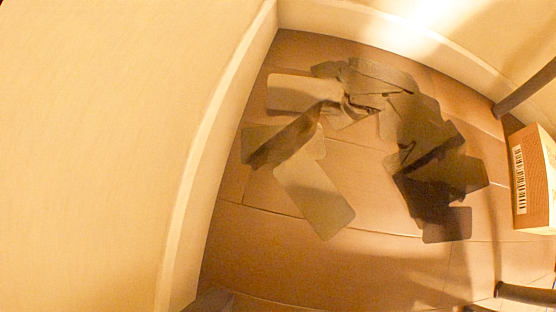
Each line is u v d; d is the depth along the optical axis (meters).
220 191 0.299
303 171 0.307
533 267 0.212
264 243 0.277
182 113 0.187
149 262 0.158
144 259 0.150
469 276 0.243
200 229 0.254
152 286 0.159
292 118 0.335
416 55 0.371
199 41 0.174
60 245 0.057
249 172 0.309
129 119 0.116
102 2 0.052
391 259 0.266
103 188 0.099
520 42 0.167
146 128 0.138
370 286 0.255
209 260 0.268
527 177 0.245
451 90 0.364
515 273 0.222
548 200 0.162
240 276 0.262
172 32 0.129
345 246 0.275
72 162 0.069
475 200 0.287
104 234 0.099
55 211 0.056
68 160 0.066
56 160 0.057
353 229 0.282
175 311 0.185
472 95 0.365
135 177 0.134
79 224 0.076
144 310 0.139
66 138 0.062
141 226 0.146
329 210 0.290
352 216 0.287
